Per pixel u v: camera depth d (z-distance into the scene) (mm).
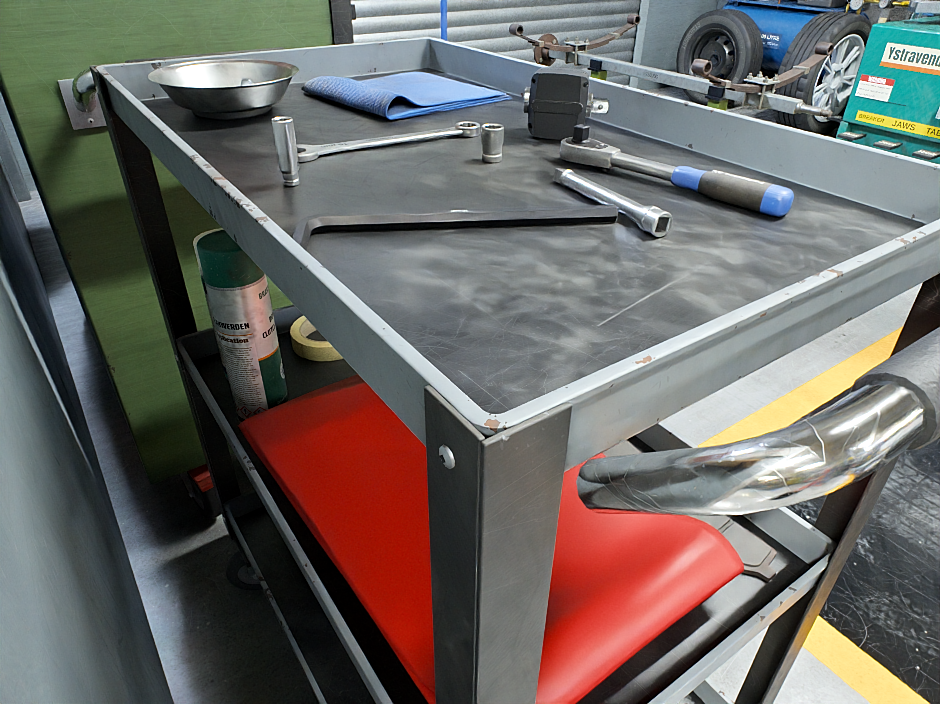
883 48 3055
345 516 625
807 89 3352
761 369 1751
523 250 413
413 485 660
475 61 828
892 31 3004
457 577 258
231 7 872
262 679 1020
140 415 1071
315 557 638
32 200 2705
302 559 589
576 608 519
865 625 1114
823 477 179
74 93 784
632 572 551
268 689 1007
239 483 1372
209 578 1174
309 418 736
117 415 1553
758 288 374
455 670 298
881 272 346
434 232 435
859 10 3667
